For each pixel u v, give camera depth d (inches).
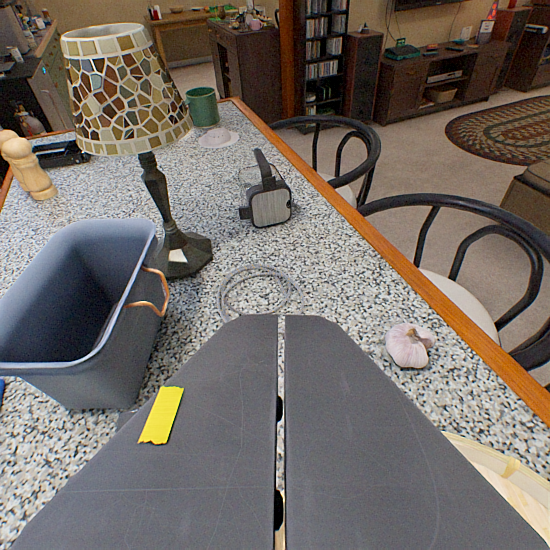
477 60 133.17
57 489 13.26
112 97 13.92
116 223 16.99
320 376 2.86
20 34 104.51
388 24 130.93
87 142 15.07
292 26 117.97
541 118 132.97
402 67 122.50
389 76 125.19
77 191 30.36
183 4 208.45
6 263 23.58
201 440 2.26
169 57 222.85
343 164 116.31
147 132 14.86
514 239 27.92
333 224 24.66
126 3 198.09
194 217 26.34
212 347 3.24
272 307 19.35
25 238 25.61
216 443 2.24
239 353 3.15
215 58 155.09
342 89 129.52
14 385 16.68
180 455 2.16
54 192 30.04
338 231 24.03
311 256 22.29
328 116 46.21
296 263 21.89
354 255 22.12
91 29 15.14
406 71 124.24
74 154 33.85
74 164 34.40
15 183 32.15
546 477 12.63
